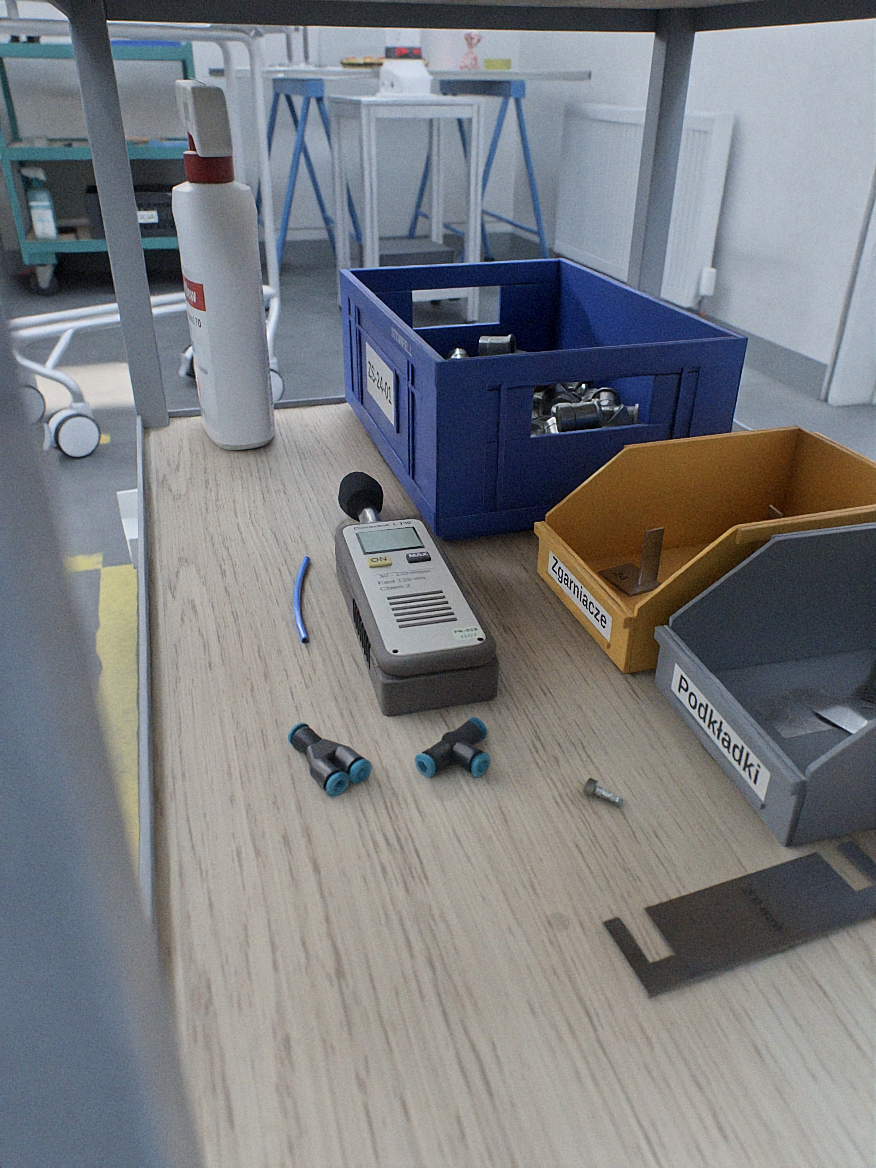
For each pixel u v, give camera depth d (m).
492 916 0.315
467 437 0.527
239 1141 0.249
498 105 4.123
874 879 0.329
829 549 0.419
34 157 3.238
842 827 0.347
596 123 3.249
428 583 0.461
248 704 0.420
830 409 2.385
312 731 0.389
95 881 0.071
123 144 0.643
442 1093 0.261
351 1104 0.258
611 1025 0.280
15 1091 0.078
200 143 0.592
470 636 0.417
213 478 0.654
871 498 0.491
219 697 0.424
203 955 0.301
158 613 0.490
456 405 0.515
